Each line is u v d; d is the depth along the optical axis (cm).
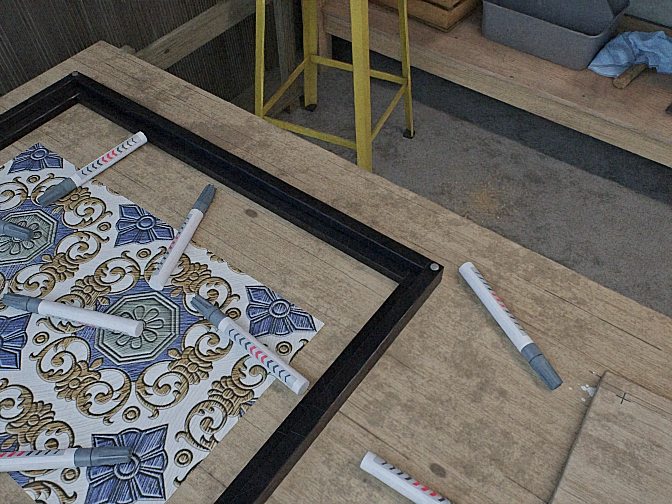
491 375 53.8
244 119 77.3
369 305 58.8
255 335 56.8
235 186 68.3
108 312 58.8
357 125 154.3
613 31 177.6
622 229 167.4
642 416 49.4
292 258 62.7
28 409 52.6
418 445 49.9
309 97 201.0
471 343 55.9
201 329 57.4
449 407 52.0
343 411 51.9
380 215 66.3
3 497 47.9
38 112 77.1
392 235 64.4
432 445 49.9
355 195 68.3
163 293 60.1
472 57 178.2
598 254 162.0
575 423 50.8
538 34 172.0
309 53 186.2
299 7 212.2
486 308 58.3
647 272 157.9
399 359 55.0
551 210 172.4
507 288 59.8
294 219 64.9
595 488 45.9
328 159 72.2
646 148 160.1
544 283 60.0
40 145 74.8
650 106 162.1
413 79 213.4
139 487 48.2
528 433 50.4
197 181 70.3
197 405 52.5
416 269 59.4
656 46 172.8
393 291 58.3
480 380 53.5
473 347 55.6
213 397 52.9
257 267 62.1
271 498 47.5
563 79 170.5
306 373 54.3
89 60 86.4
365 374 53.6
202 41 152.8
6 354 56.1
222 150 70.0
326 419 50.3
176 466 49.2
